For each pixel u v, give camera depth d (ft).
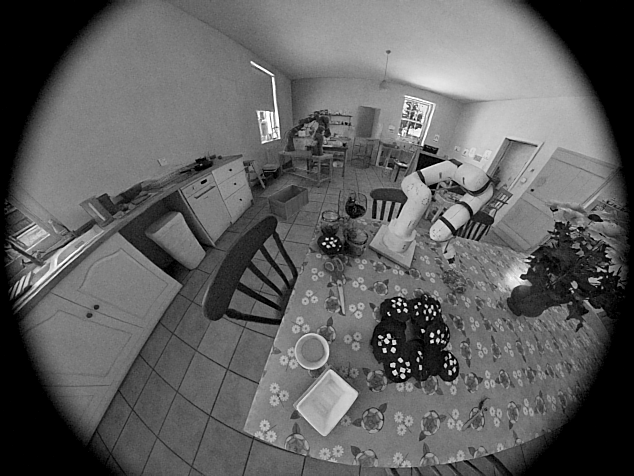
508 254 1.632
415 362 0.749
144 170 2.675
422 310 1.012
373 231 2.084
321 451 0.410
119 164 1.895
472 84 4.449
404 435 0.429
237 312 1.224
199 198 3.855
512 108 3.622
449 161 1.146
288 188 7.228
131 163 2.219
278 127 10.972
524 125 3.254
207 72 3.308
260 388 0.707
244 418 1.478
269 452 1.075
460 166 1.004
